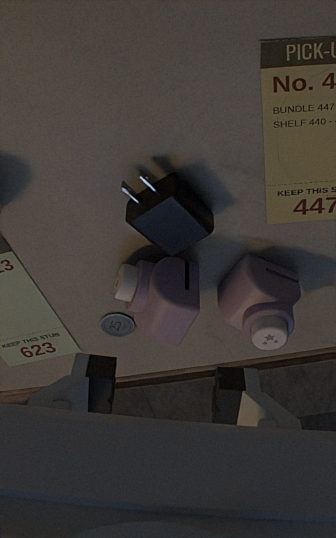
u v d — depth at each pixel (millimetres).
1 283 465
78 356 249
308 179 400
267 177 400
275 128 376
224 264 449
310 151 386
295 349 508
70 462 184
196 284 432
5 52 347
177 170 398
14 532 162
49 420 199
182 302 417
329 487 183
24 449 187
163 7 329
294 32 337
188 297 422
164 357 516
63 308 481
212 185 405
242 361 520
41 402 219
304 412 2179
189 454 191
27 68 354
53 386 229
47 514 169
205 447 195
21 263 452
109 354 515
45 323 492
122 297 433
